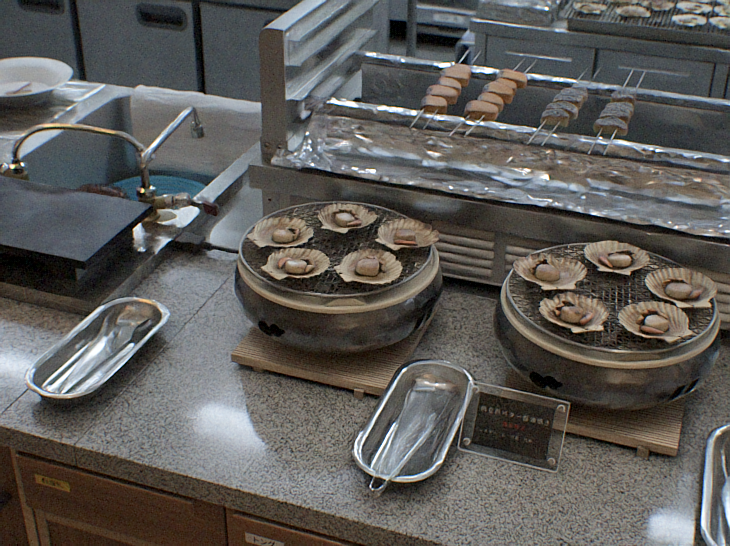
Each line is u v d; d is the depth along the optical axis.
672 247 1.711
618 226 1.726
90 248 1.831
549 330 1.529
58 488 1.627
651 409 1.571
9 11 3.792
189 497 1.498
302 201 1.930
